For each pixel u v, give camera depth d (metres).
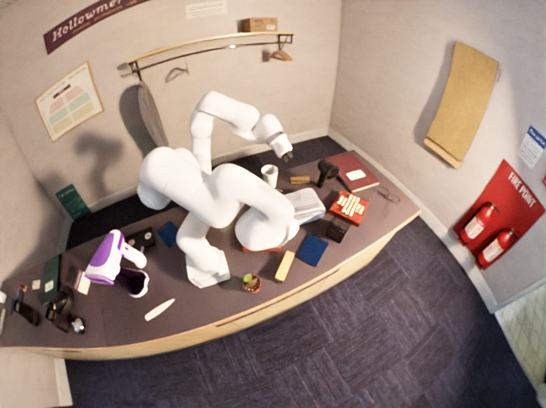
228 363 1.080
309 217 0.832
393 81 1.618
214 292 0.645
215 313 0.592
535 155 0.396
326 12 1.626
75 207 1.860
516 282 0.613
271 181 0.947
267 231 0.337
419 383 0.741
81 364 0.748
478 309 0.988
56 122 1.127
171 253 0.754
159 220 0.877
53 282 0.548
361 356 1.052
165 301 0.611
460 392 0.458
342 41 1.947
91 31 0.777
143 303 0.596
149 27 1.124
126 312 0.560
